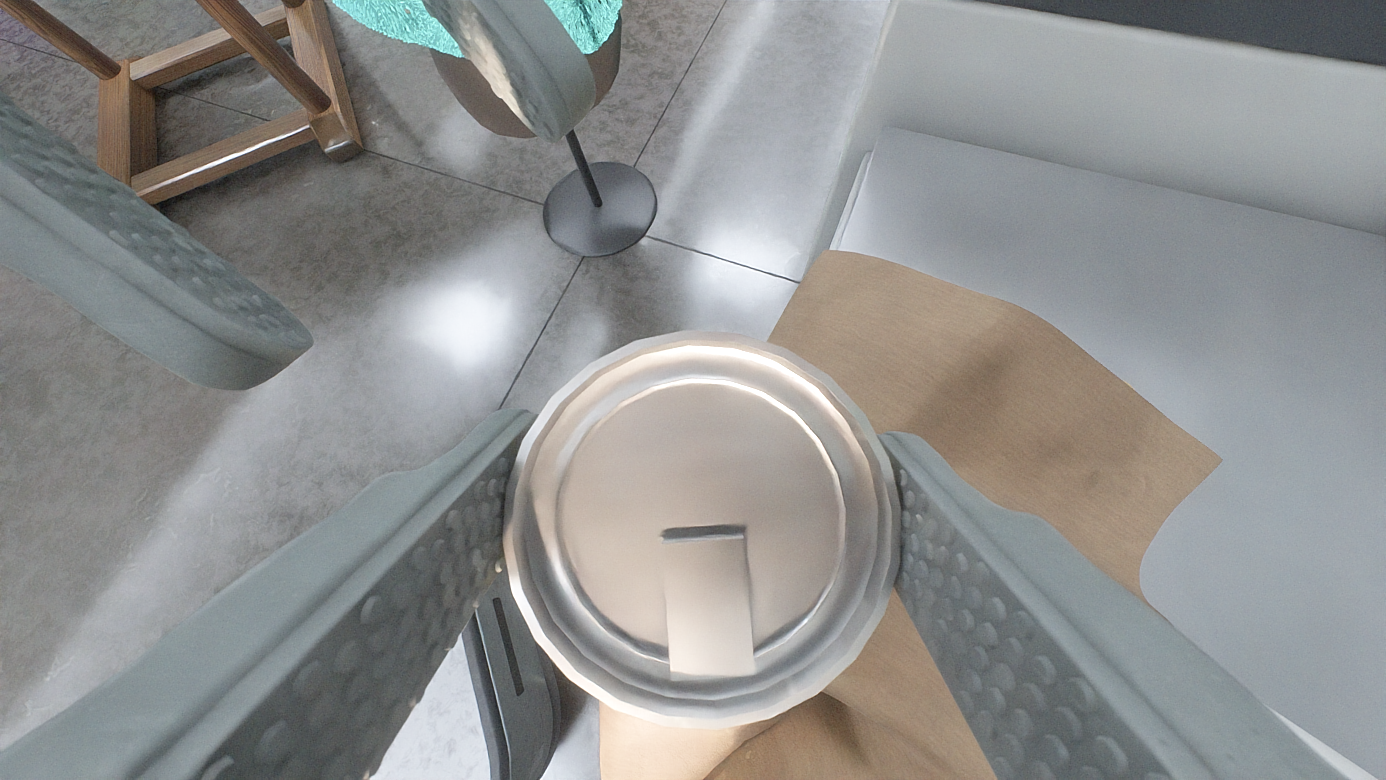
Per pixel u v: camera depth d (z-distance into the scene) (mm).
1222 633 222
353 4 464
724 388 87
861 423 83
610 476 87
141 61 1393
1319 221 301
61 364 1126
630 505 86
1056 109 302
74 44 1274
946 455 251
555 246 1109
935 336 238
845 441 87
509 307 1063
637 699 82
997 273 295
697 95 1232
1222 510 239
